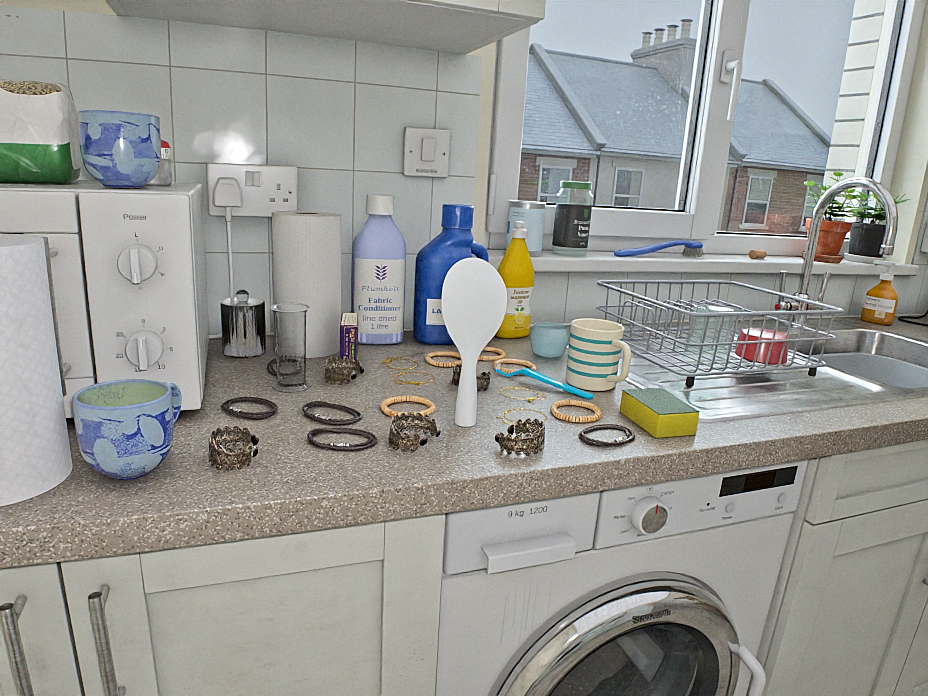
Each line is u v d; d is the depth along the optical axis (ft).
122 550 1.776
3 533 1.646
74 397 1.865
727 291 4.885
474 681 2.718
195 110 3.261
